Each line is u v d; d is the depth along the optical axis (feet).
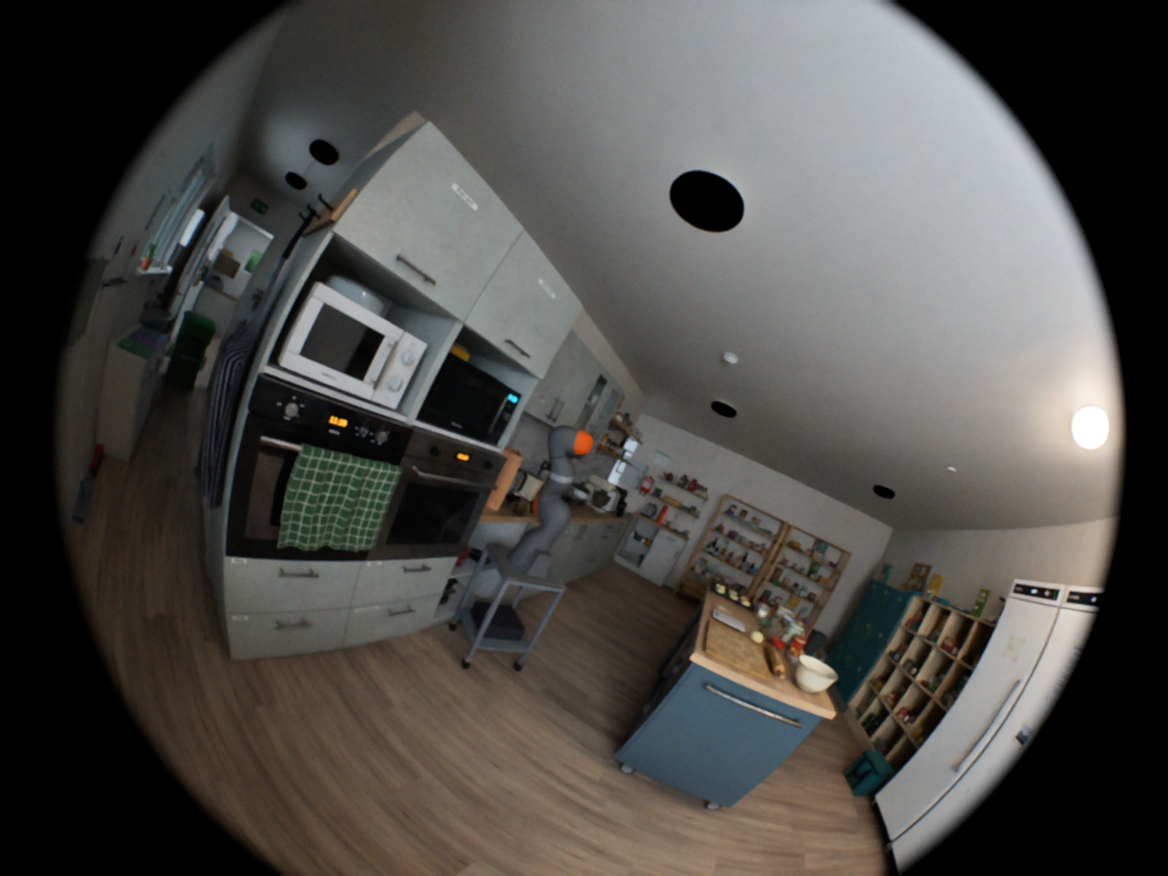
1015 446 2.405
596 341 10.133
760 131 1.954
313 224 2.401
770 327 5.292
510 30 1.435
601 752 4.224
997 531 4.572
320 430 2.607
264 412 2.023
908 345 3.262
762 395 8.370
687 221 3.584
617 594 12.890
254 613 2.220
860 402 5.557
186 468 3.858
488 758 3.265
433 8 0.938
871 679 6.929
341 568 3.352
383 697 3.418
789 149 1.973
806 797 3.026
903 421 4.950
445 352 3.760
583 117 2.674
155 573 1.550
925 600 6.516
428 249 2.877
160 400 4.143
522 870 1.374
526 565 5.643
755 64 1.219
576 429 5.627
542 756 3.719
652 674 7.675
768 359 6.413
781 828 2.225
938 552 7.870
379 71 1.901
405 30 1.209
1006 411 2.247
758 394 8.462
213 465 1.842
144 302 2.159
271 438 2.034
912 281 2.341
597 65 1.837
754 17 0.704
